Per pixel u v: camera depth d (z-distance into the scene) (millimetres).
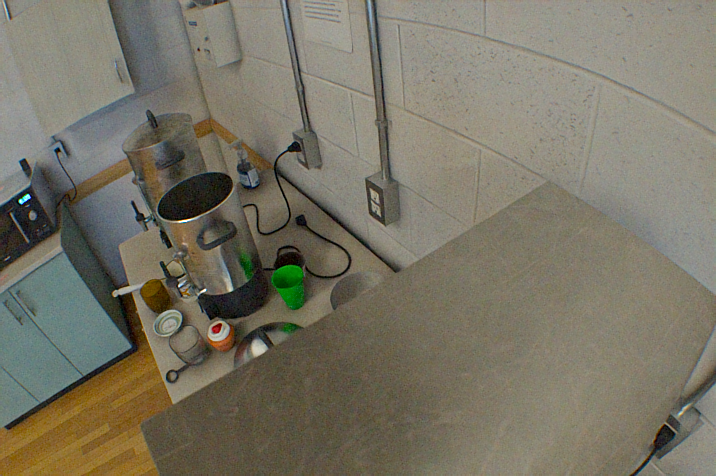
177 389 980
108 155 1983
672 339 253
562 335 275
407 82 745
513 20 468
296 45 1012
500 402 248
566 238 343
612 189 487
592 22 369
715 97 279
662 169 397
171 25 1755
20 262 1503
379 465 231
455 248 349
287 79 1169
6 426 1829
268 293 1176
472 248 347
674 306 273
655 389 229
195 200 1034
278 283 1095
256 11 1086
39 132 1634
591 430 222
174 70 1932
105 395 2020
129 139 1079
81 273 1735
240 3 1143
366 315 311
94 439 1822
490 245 347
